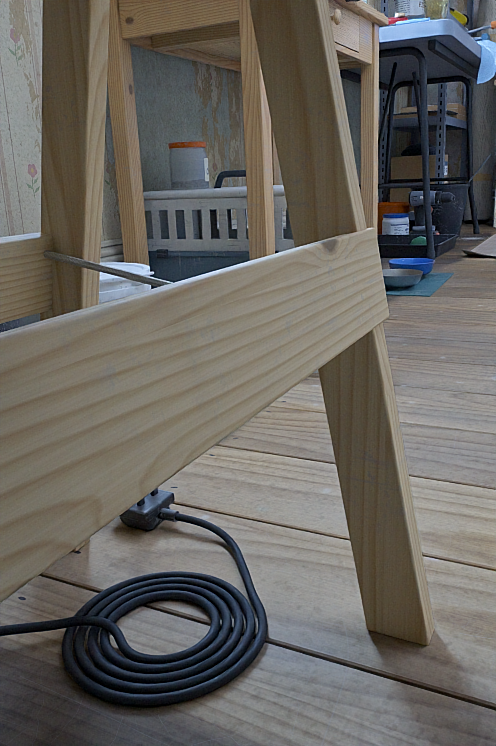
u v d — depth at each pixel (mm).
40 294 530
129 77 1561
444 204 3083
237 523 654
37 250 515
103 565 592
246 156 1453
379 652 471
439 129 3406
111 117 1578
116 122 1576
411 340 1318
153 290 236
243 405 270
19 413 170
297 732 406
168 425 225
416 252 2498
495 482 715
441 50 2292
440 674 448
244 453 818
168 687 438
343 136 411
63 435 182
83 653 473
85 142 489
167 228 1836
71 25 468
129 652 471
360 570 482
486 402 956
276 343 300
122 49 1530
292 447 829
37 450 174
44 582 571
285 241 1555
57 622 494
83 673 463
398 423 457
